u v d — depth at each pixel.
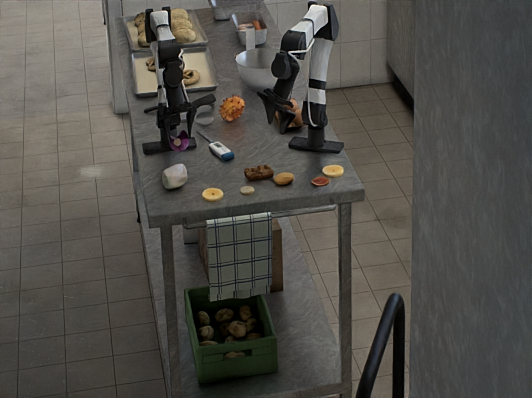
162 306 4.719
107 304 5.246
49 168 6.480
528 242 1.559
